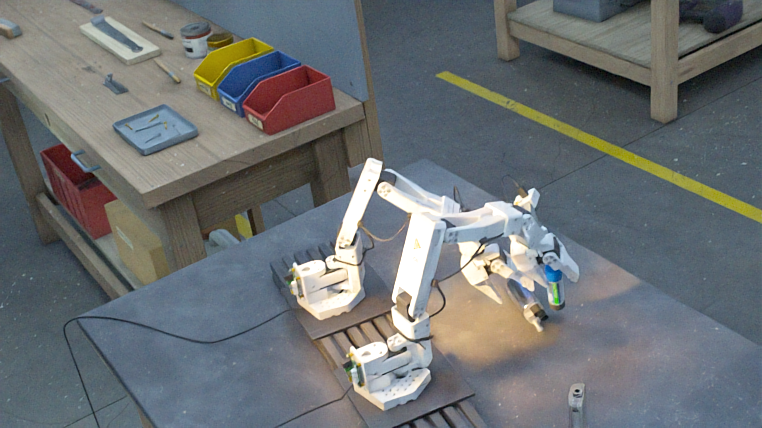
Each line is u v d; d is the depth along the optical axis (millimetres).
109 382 2921
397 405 1445
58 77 2559
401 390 1448
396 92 4357
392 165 3807
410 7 5220
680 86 4056
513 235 1518
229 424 1525
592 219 3318
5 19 2926
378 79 4498
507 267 1594
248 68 2292
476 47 4662
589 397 1474
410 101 4262
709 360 1508
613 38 4002
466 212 1463
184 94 2362
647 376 1496
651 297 1653
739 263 3014
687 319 1594
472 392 1447
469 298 1715
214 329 1733
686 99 3953
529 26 4290
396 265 1827
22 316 3268
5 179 4130
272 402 1554
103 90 2447
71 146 2575
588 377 1510
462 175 3675
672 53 3686
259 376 1611
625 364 1524
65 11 3008
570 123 3908
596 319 1623
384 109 4229
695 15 3972
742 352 1513
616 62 3926
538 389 1502
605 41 3987
